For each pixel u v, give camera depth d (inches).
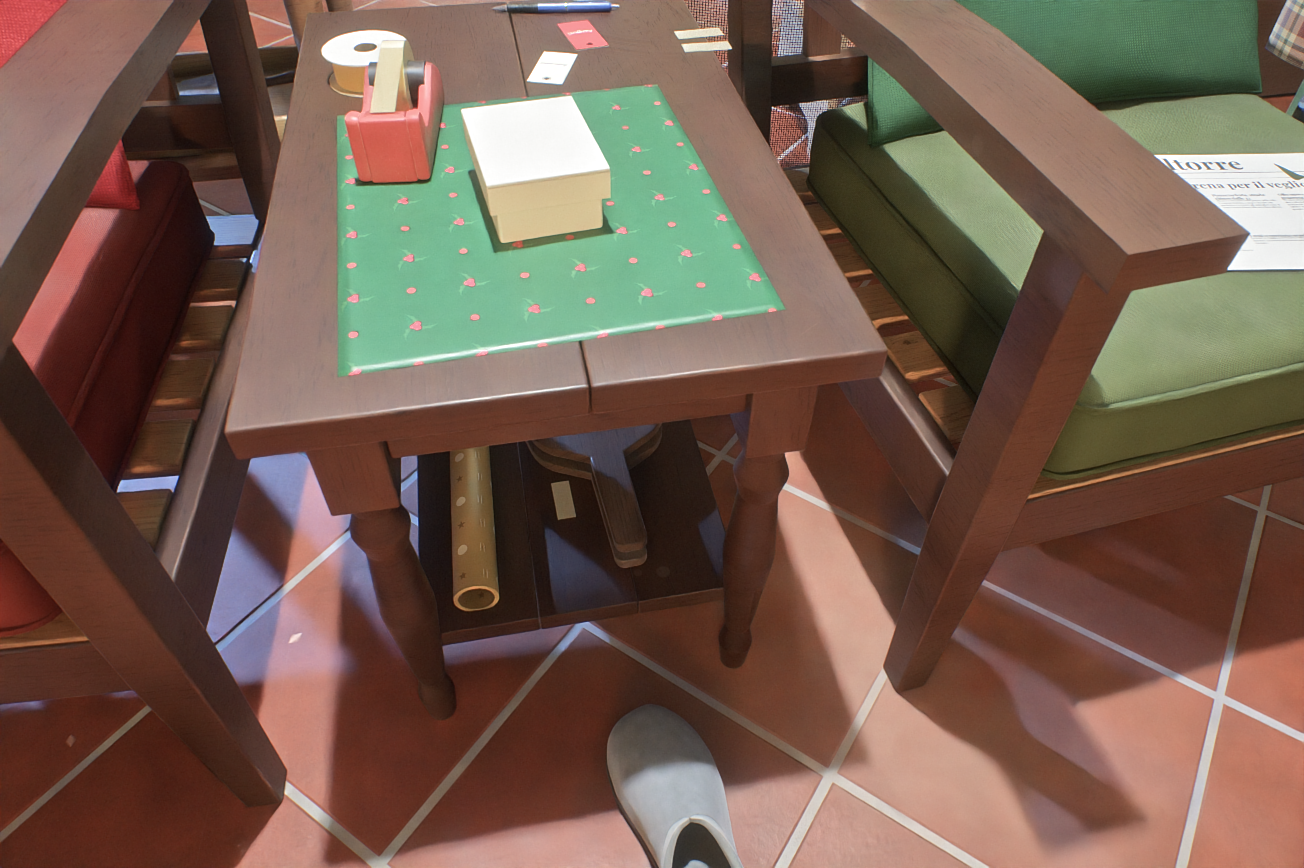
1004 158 21.67
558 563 34.02
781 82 40.44
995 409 25.22
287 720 35.14
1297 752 34.88
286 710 35.44
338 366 21.91
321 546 41.14
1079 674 37.12
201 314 34.42
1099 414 26.63
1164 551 41.71
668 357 22.36
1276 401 28.85
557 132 26.24
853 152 36.79
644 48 35.64
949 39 25.14
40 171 19.55
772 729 35.20
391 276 24.57
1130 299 28.84
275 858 31.51
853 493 43.92
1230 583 40.49
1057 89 23.27
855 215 36.96
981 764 34.33
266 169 37.74
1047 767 34.29
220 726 27.87
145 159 50.34
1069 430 27.14
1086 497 29.45
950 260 31.40
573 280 24.57
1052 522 30.01
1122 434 27.62
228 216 39.57
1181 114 38.09
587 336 22.88
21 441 18.55
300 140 29.90
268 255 25.19
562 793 33.29
